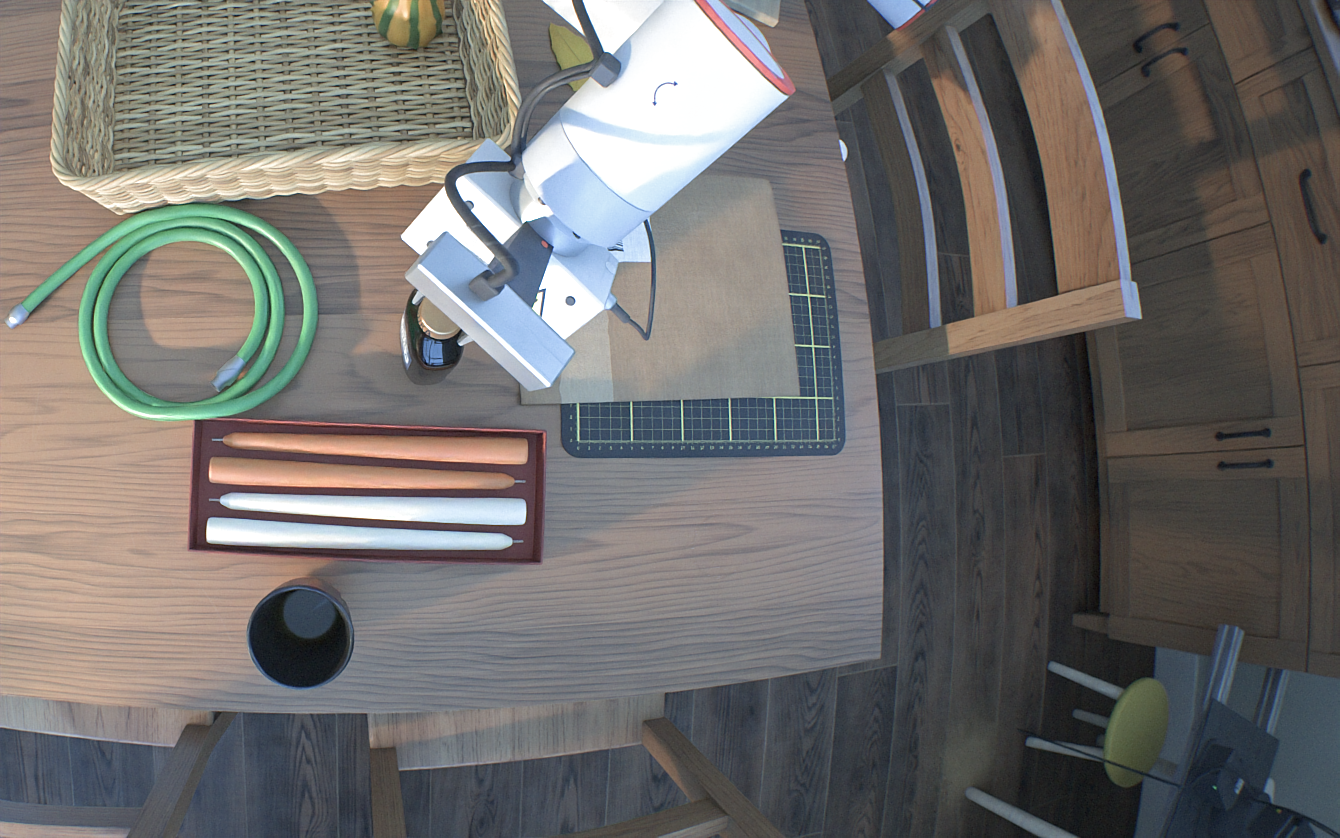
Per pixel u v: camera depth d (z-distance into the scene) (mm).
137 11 652
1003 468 1336
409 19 584
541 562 565
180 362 616
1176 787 716
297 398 611
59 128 530
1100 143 442
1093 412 1347
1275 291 759
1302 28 615
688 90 303
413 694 581
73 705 873
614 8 389
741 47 279
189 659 586
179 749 794
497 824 1271
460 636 586
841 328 613
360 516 582
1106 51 1097
